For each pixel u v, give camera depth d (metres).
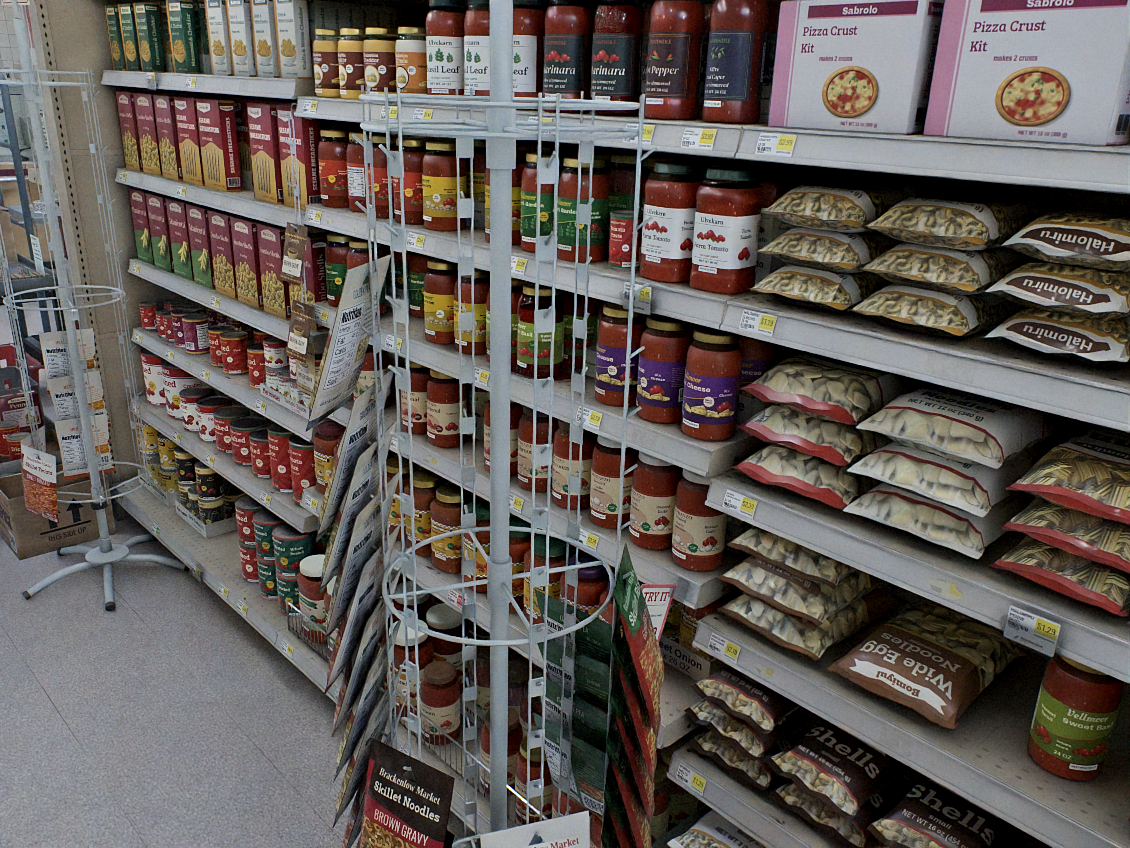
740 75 1.266
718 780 1.505
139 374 3.232
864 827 1.374
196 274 2.760
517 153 1.660
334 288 2.178
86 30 2.847
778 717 1.449
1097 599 1.073
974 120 1.043
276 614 2.498
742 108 1.280
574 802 1.690
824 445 1.304
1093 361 1.032
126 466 3.289
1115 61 0.931
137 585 2.909
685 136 1.306
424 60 1.796
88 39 2.857
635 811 1.253
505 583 1.219
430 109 1.729
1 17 8.177
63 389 2.883
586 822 1.210
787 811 1.446
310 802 2.065
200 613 2.768
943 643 1.351
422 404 2.042
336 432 2.272
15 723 2.291
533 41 1.562
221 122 2.433
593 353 1.720
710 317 1.343
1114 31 0.926
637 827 1.256
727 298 1.333
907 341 1.135
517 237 1.703
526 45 1.560
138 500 3.134
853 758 1.405
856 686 1.351
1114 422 0.977
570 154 1.750
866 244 1.231
